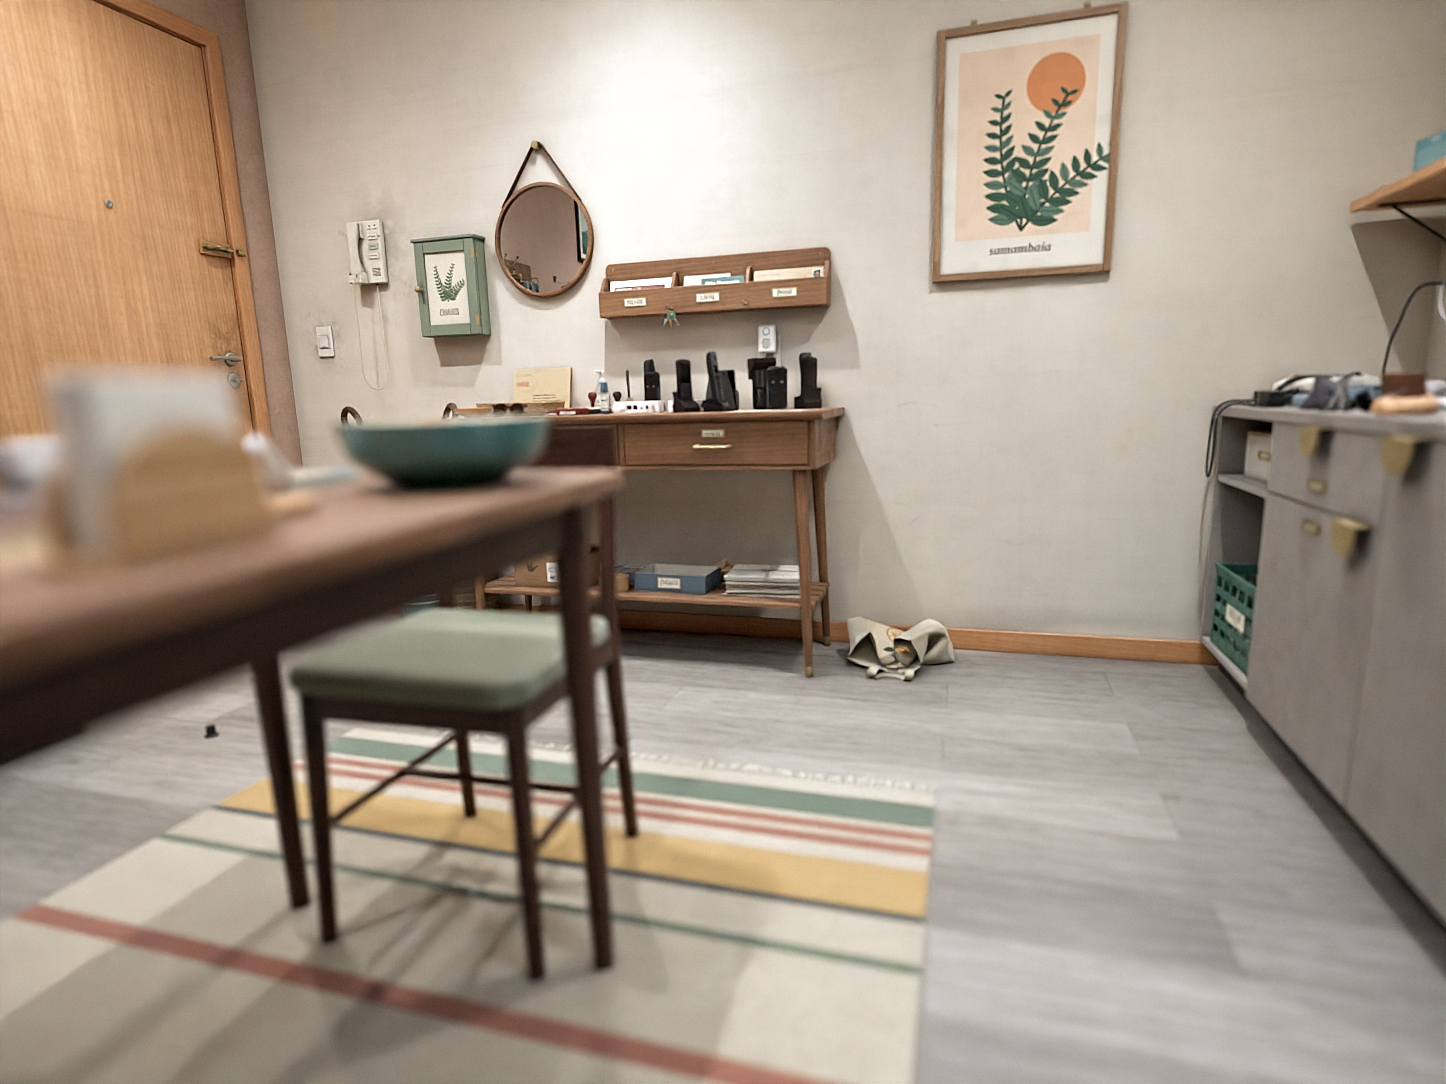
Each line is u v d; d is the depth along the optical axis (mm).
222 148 2921
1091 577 2517
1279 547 1796
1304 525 1665
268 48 3016
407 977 1208
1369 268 2163
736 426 2351
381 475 907
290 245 3152
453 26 2787
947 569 2643
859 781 1781
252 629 599
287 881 1372
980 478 2558
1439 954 1201
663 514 2903
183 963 1253
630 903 1370
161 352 2742
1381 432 1363
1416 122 2076
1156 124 2242
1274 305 2241
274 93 3044
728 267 2654
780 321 2649
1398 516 1305
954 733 2020
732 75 2548
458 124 2850
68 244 2451
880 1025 1091
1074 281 2375
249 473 591
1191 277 2287
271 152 3097
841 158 2500
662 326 2675
